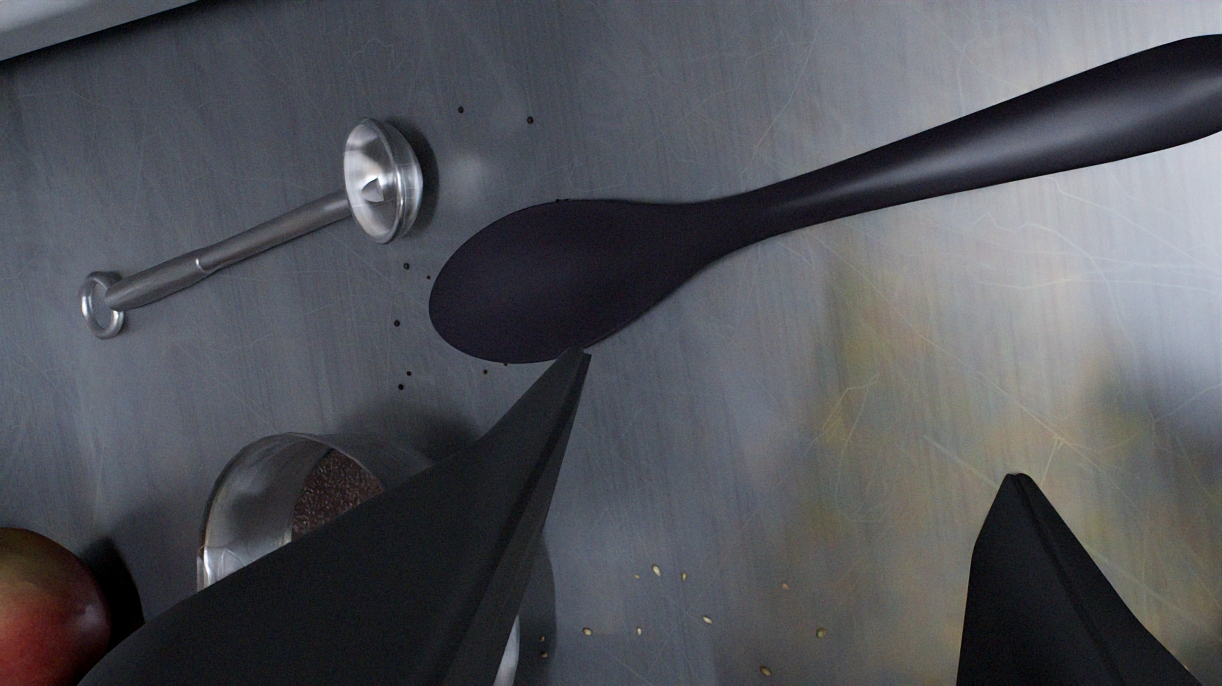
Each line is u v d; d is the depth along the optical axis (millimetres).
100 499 434
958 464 237
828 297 249
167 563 414
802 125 246
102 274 401
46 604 394
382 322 331
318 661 79
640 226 265
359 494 315
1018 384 228
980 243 228
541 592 310
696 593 280
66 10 326
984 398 232
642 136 270
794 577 264
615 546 293
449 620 86
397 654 82
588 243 279
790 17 244
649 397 280
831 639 260
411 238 319
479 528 98
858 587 255
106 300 395
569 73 280
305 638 81
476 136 300
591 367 289
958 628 242
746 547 270
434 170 310
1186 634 216
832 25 239
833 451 253
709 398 270
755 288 259
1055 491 227
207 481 392
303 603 84
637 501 287
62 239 423
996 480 233
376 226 318
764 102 251
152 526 416
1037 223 221
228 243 354
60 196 420
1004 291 227
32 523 467
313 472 327
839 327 248
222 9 352
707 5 255
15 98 428
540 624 312
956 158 215
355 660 80
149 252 392
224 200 365
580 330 282
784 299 255
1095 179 214
